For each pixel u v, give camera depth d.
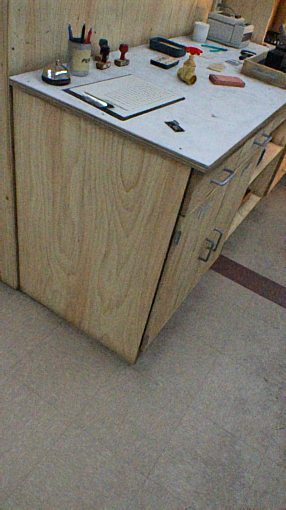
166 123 1.088
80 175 1.212
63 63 1.322
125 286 1.358
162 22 1.722
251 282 2.059
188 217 1.122
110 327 1.527
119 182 1.142
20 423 1.329
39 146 1.246
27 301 1.717
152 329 1.448
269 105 1.360
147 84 1.292
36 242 1.511
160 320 1.498
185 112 1.179
